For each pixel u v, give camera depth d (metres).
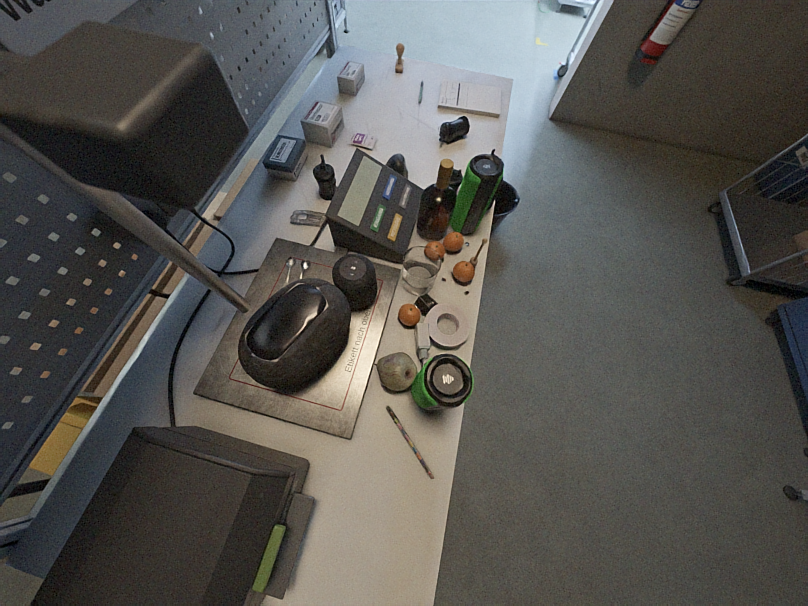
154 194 0.172
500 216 1.588
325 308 0.446
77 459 0.486
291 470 0.398
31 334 0.401
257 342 0.416
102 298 0.482
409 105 0.922
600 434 1.373
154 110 0.144
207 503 0.344
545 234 1.856
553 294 1.677
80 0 0.352
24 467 0.432
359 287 0.512
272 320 0.428
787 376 1.536
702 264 1.817
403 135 0.861
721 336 1.616
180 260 0.394
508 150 2.171
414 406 0.547
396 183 0.685
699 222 1.962
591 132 2.306
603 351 1.547
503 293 1.664
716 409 1.447
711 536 1.224
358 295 0.532
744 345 1.599
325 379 0.544
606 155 2.200
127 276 0.514
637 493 1.279
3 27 0.300
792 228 1.760
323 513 0.472
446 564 1.146
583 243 1.841
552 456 1.325
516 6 3.147
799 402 1.481
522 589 1.125
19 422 0.412
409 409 0.544
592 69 1.986
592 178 2.089
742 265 1.655
